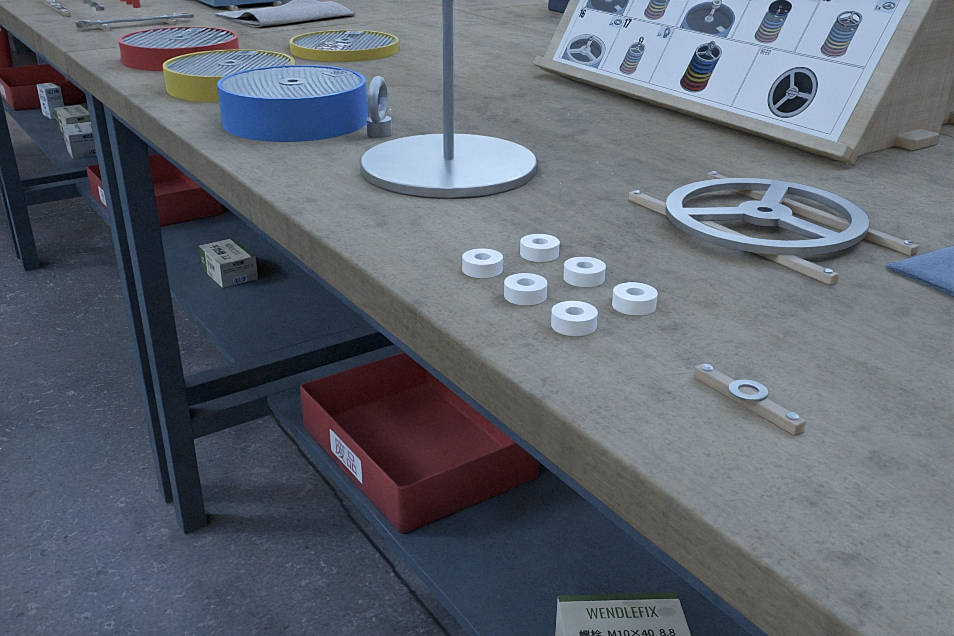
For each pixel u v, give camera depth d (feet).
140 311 4.741
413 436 4.855
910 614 1.200
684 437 1.546
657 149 2.973
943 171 2.792
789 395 1.666
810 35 2.979
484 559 4.054
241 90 3.071
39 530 5.298
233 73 3.255
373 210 2.470
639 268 2.151
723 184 2.555
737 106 3.118
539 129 3.166
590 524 4.266
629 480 1.486
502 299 2.001
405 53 4.247
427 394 5.222
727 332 1.876
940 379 1.720
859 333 1.877
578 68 3.659
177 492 5.139
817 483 1.440
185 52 3.860
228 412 5.122
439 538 4.173
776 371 1.740
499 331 1.872
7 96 10.576
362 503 4.391
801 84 2.961
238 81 3.170
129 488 5.638
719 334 1.868
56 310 7.723
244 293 6.382
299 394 5.236
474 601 3.832
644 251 2.240
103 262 8.590
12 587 4.900
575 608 3.510
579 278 2.053
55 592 4.869
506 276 2.106
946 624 1.186
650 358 1.780
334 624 4.680
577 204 2.523
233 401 5.167
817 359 1.782
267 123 2.990
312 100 2.974
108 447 6.012
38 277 8.289
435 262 2.172
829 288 2.063
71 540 5.224
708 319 1.926
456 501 4.293
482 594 3.868
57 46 4.304
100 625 4.669
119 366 6.922
